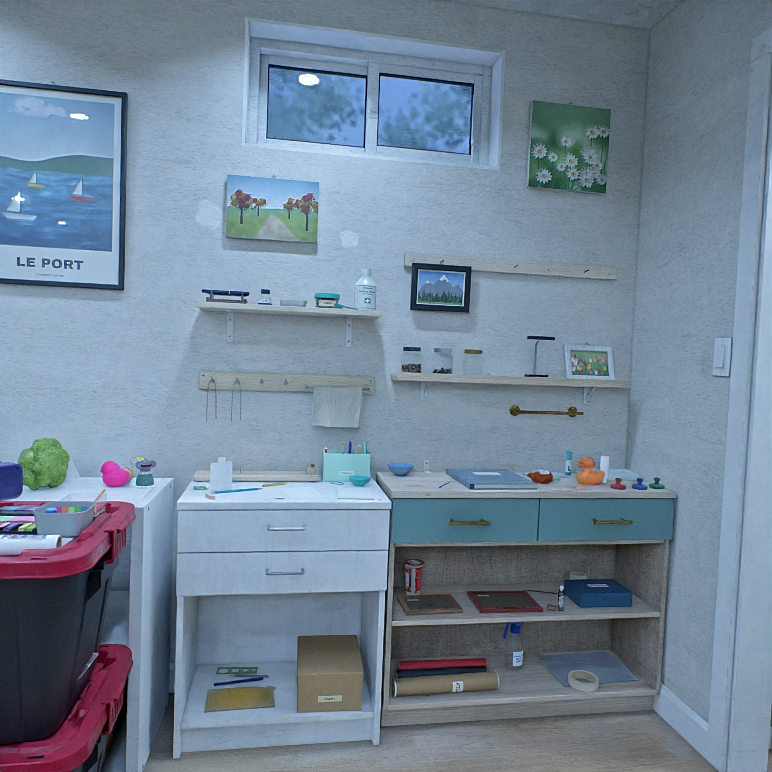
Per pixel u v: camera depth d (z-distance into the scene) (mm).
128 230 2042
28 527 1354
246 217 2083
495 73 2291
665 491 2048
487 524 1913
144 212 2047
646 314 2280
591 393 2302
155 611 1817
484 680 2042
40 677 1209
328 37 2161
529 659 2285
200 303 1948
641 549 2211
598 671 2210
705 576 1926
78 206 2004
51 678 1221
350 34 2135
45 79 1978
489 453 2291
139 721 1666
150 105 2034
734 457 1798
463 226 2231
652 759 1867
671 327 2132
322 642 2067
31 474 1754
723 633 1820
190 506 1734
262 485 1967
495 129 2271
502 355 2280
